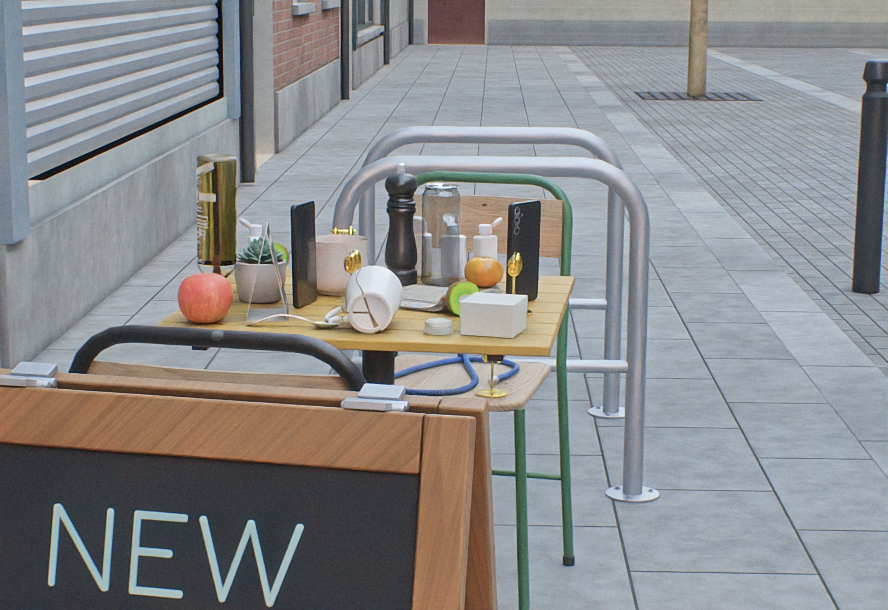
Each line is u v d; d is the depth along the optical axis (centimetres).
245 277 279.2
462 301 256.3
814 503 417.0
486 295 261.4
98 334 204.8
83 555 148.1
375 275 260.5
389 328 261.8
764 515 407.5
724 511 410.3
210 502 145.9
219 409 145.6
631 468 419.1
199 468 146.3
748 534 393.6
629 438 418.0
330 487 143.6
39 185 580.1
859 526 399.9
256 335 199.9
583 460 452.5
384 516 142.4
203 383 152.0
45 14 602.6
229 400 146.1
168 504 146.7
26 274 555.8
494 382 339.2
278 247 307.9
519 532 327.0
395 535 142.1
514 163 406.2
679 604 349.6
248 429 144.9
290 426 144.0
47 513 149.2
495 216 362.3
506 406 324.9
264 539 144.6
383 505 142.4
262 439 144.5
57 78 620.6
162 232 784.7
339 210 409.5
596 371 415.9
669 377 546.2
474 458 147.0
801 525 400.3
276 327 261.9
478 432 145.9
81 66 661.7
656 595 354.6
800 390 530.3
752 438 475.1
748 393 526.1
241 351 579.3
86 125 665.5
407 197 294.9
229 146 981.2
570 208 356.8
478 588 152.5
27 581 149.2
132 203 718.4
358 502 142.9
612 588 358.4
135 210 724.6
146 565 146.8
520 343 251.8
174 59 848.7
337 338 254.4
